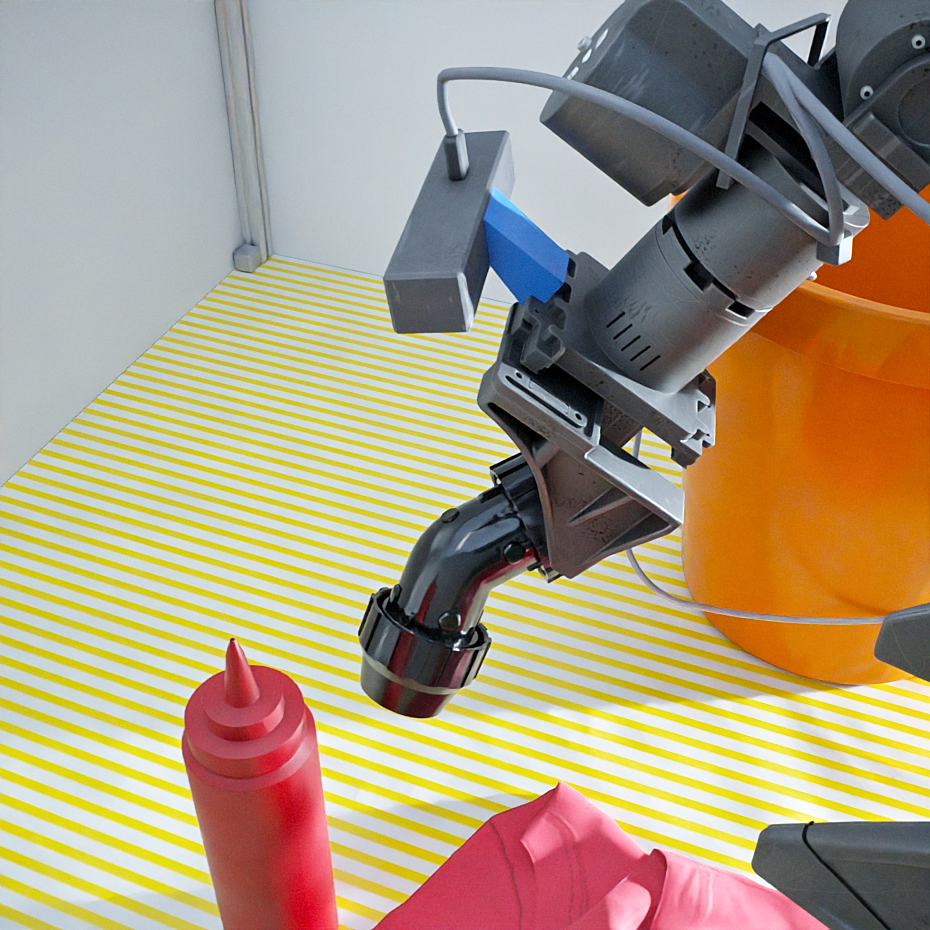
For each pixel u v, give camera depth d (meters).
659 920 0.574
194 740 0.464
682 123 0.418
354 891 0.599
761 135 0.422
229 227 1.052
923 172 0.392
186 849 0.617
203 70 0.954
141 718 0.683
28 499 0.831
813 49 0.461
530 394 0.468
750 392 0.596
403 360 0.967
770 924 0.582
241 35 0.957
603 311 0.483
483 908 0.590
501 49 0.900
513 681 0.707
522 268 0.479
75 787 0.646
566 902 0.592
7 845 0.617
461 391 0.934
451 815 0.635
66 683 0.702
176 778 0.651
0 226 0.776
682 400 0.499
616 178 0.443
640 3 0.406
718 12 0.418
